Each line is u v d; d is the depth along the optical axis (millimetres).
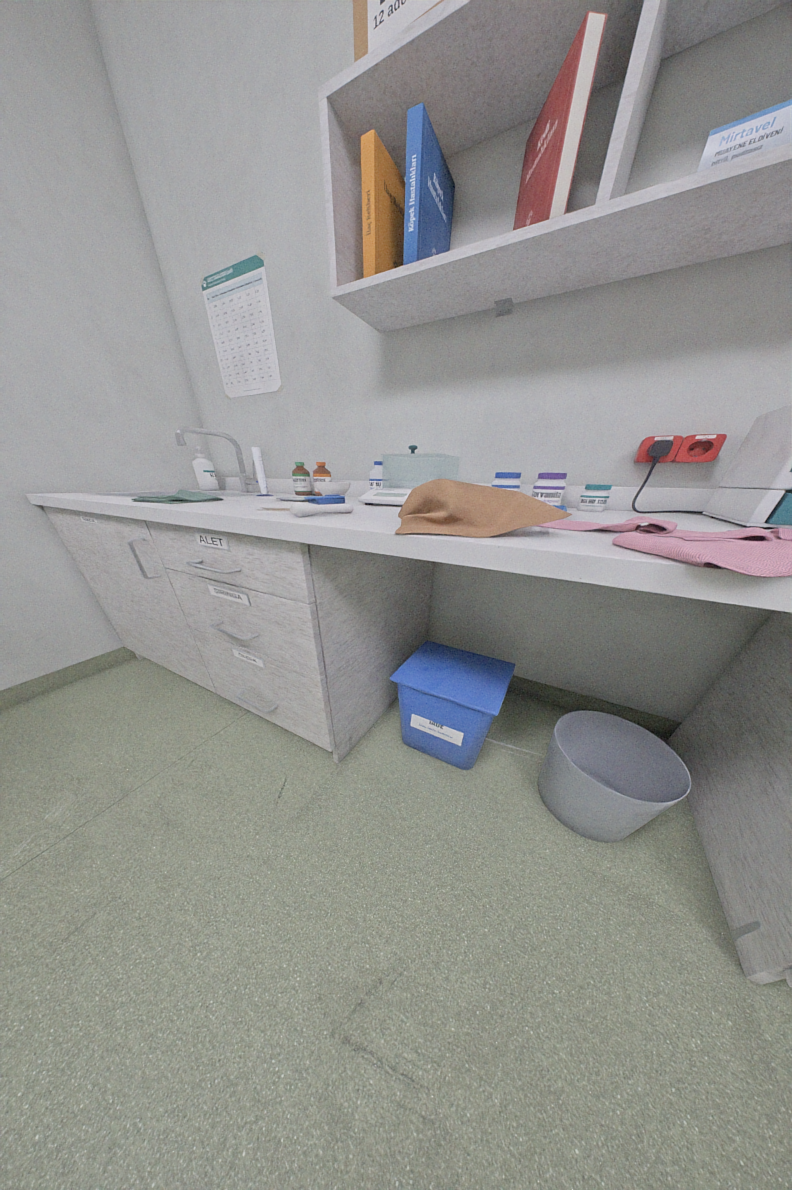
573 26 443
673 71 477
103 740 926
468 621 1130
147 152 898
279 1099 398
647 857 661
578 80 421
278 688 776
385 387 889
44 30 755
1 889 592
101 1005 465
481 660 844
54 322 895
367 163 555
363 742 936
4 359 841
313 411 1032
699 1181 355
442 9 434
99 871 622
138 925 548
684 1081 414
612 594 860
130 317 1026
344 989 484
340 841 680
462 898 591
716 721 773
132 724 987
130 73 825
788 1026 458
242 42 692
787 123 375
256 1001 471
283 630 639
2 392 853
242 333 1021
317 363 950
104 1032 443
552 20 437
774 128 380
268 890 598
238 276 939
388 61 484
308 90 678
